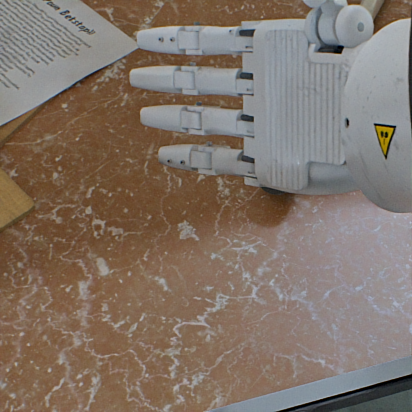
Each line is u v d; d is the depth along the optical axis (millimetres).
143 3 819
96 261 668
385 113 346
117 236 680
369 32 408
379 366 633
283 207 700
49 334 634
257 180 472
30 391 610
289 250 679
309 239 685
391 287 664
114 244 676
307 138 426
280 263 672
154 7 816
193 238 682
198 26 486
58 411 603
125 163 718
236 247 679
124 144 729
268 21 452
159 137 734
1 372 617
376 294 660
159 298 652
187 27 491
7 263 664
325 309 652
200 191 706
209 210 696
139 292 655
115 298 651
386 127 346
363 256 678
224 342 635
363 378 639
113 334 635
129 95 758
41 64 767
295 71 425
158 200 700
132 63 778
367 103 357
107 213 691
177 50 499
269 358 629
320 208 701
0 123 727
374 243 685
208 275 664
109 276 661
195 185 709
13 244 673
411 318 650
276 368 625
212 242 680
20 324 637
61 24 799
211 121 492
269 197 705
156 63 779
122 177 711
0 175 699
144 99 756
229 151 491
